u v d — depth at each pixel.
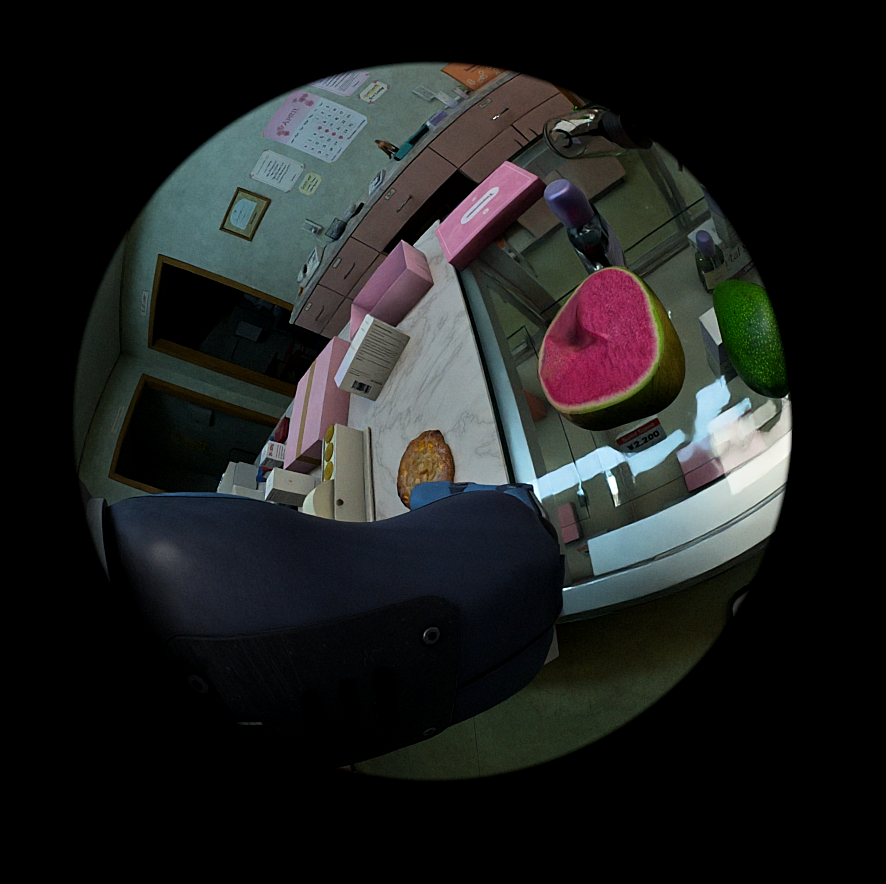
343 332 0.723
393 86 0.937
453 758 0.950
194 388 2.586
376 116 1.106
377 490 0.410
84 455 1.451
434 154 1.072
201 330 3.640
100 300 1.194
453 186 1.545
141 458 3.714
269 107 0.872
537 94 0.757
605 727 0.596
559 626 0.961
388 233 1.418
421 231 1.715
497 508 0.056
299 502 0.466
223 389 2.822
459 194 1.594
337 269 1.558
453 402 0.342
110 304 1.412
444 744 1.037
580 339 0.201
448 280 0.424
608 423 0.166
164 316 3.230
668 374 0.130
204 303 3.817
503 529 0.053
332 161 1.315
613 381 0.156
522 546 0.052
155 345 2.132
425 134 1.042
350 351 0.452
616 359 0.159
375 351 0.444
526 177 0.310
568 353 0.201
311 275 1.676
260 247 1.703
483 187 0.382
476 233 0.358
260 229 1.591
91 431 1.580
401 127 1.190
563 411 0.185
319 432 0.500
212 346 3.690
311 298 1.692
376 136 1.223
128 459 3.154
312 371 0.642
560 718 0.754
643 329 0.143
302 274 1.688
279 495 0.439
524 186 0.308
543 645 0.056
